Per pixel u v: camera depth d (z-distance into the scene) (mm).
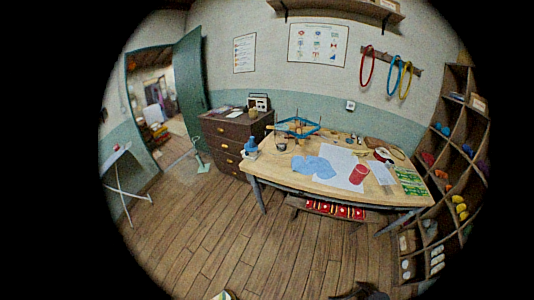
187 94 1143
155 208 671
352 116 981
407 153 952
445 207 368
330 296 374
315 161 668
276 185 669
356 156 774
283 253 749
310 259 709
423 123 726
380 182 561
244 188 1330
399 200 438
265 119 1050
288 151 769
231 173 1338
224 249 672
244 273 528
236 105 1272
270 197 1272
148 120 2231
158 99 3432
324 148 832
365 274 502
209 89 1246
